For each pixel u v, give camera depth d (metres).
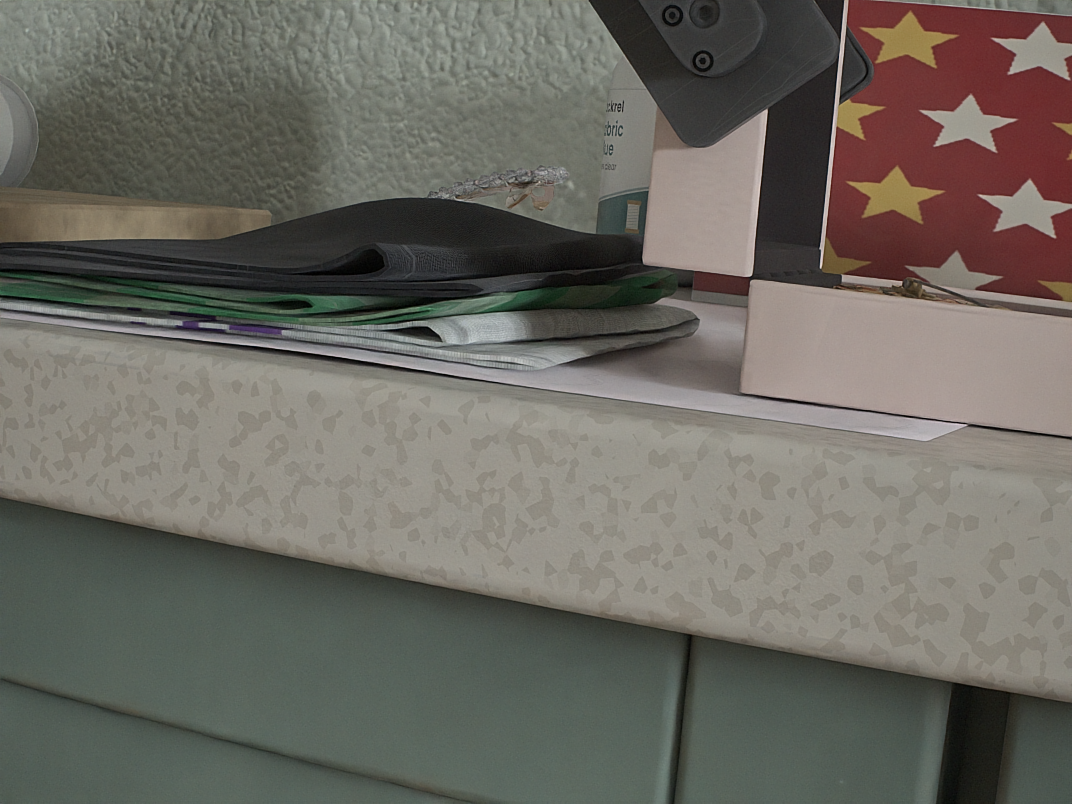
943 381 0.340
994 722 0.332
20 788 0.411
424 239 0.464
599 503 0.313
